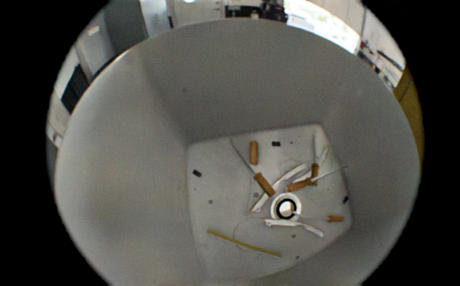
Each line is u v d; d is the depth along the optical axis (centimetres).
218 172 31.9
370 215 13.4
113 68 8.0
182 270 12.0
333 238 19.5
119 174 9.7
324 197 26.8
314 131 37.8
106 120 8.4
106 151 8.2
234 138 36.8
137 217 10.2
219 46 15.0
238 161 33.3
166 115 24.2
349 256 8.0
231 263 19.7
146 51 11.7
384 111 11.2
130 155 12.6
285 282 11.5
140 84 15.2
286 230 23.6
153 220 13.1
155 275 6.1
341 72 19.8
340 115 28.5
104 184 6.8
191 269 14.6
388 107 9.4
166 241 13.4
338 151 31.5
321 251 17.8
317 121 38.9
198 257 19.9
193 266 15.9
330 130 34.5
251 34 13.7
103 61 32.7
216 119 29.9
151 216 13.1
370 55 135.1
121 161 10.6
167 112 23.9
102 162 7.3
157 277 6.0
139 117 15.7
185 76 18.4
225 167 32.5
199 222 25.4
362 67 13.8
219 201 28.2
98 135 7.0
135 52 10.7
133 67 12.2
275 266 18.3
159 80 17.3
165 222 15.8
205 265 19.0
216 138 36.6
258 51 16.6
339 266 7.4
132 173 12.3
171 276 8.5
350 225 19.9
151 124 19.3
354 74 17.8
